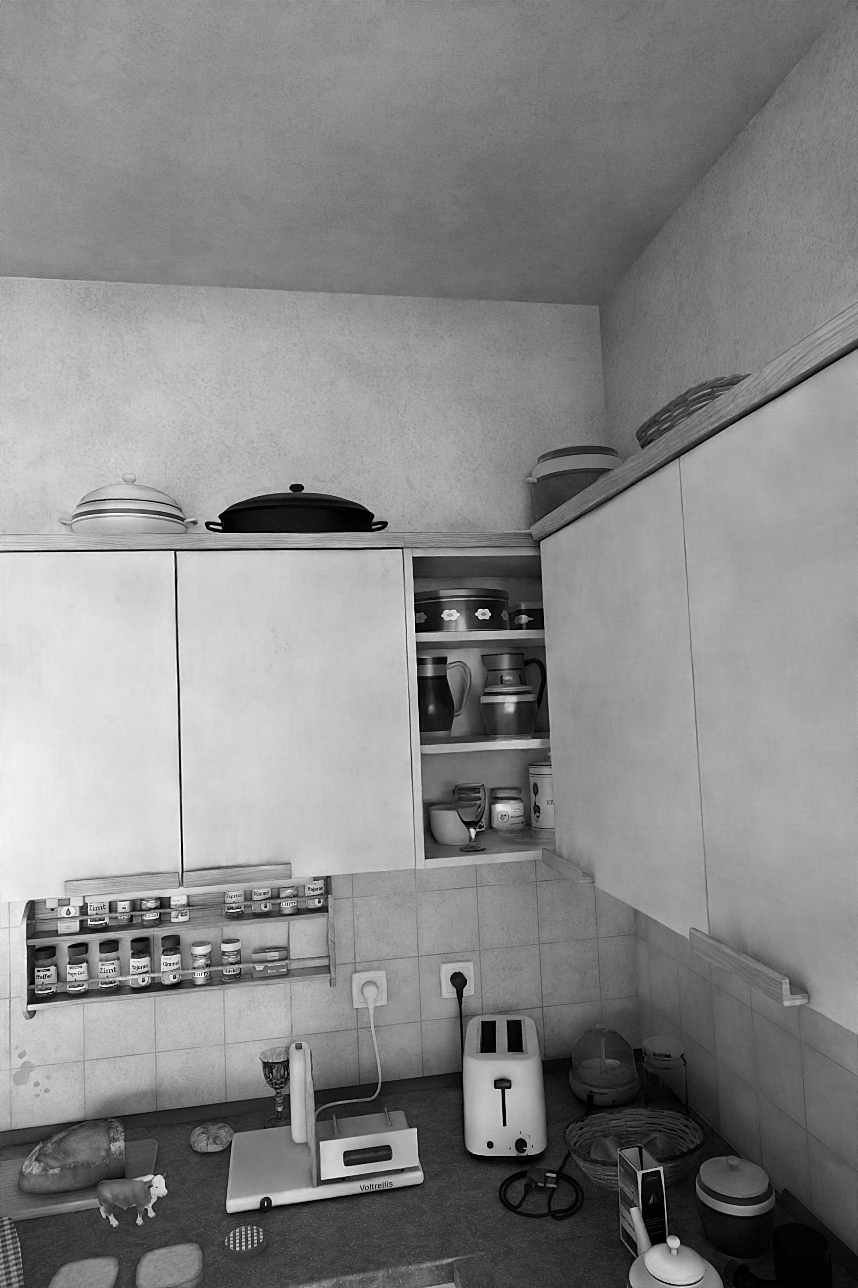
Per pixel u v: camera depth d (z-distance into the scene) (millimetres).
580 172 1639
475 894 2031
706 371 1683
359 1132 1685
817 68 1324
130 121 1443
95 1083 1843
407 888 2002
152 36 1263
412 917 1999
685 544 1110
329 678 1678
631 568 1278
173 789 1606
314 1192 1529
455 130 1502
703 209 1677
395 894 1996
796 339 1396
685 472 1104
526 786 2058
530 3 1232
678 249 1782
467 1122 1665
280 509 1746
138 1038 1866
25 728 1565
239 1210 1504
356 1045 1953
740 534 980
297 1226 1469
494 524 2113
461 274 2016
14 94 1369
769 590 926
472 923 2025
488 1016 1889
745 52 1346
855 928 804
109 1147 1608
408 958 1990
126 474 1794
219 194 1660
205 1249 1417
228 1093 1893
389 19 1250
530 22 1267
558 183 1672
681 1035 1869
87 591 1604
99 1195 1496
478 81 1384
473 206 1738
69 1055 1837
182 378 1995
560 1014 2048
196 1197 1568
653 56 1346
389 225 1794
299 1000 1936
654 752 1219
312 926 1954
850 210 1260
